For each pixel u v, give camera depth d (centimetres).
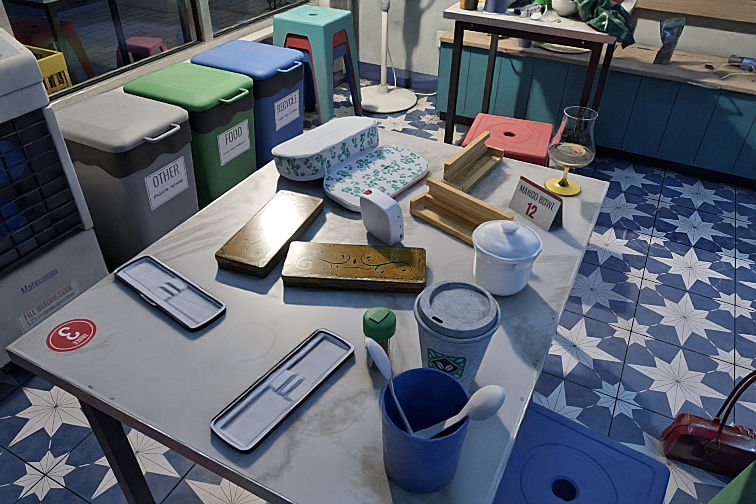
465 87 286.0
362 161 103.6
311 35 251.4
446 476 53.9
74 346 69.5
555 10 199.1
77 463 137.8
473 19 199.3
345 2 310.2
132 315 74.1
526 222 93.5
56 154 150.3
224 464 57.1
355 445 59.1
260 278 80.7
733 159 246.3
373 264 80.1
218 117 193.4
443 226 90.6
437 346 58.2
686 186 252.7
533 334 72.7
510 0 205.5
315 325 73.3
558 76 261.9
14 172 152.1
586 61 250.9
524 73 268.5
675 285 196.8
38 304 157.5
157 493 132.1
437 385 56.1
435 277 81.6
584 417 151.6
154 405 62.7
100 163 167.2
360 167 102.1
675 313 185.2
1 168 149.5
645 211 235.2
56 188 159.9
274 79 215.2
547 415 97.6
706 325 180.9
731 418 152.0
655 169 265.1
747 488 94.8
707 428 136.2
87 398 64.8
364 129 105.5
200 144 194.2
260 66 211.8
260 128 223.8
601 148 273.7
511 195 100.3
